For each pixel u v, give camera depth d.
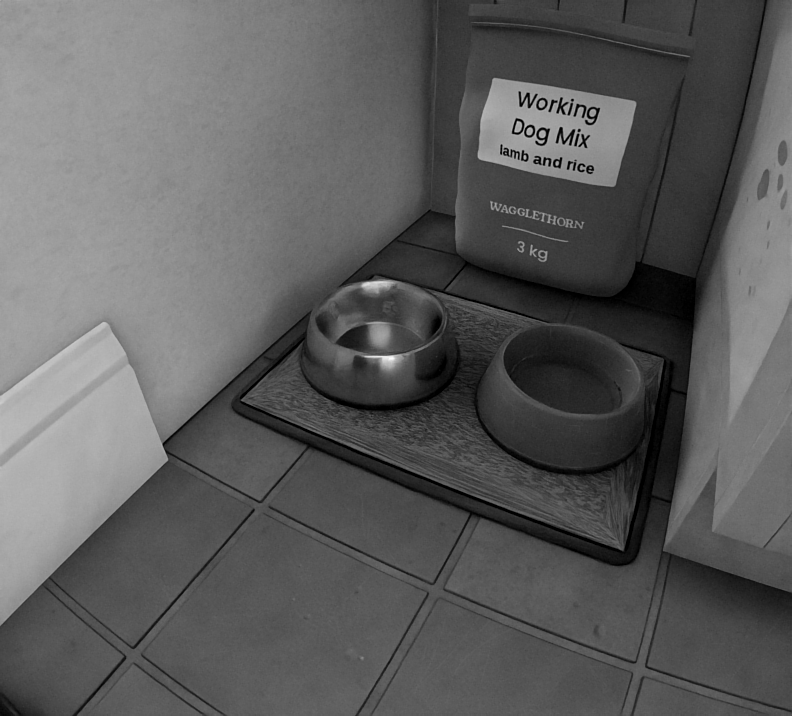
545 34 0.556
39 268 0.329
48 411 0.349
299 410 0.524
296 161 0.549
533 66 0.581
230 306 0.530
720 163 0.631
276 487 0.461
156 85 0.363
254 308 0.566
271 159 0.513
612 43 0.526
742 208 0.482
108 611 0.359
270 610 0.368
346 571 0.395
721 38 0.542
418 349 0.510
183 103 0.393
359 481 0.464
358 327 0.616
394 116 0.701
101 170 0.349
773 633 0.328
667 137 0.650
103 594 0.370
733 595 0.359
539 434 0.453
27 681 0.306
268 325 0.598
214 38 0.394
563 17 0.532
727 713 0.286
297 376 0.563
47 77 0.285
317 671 0.332
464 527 0.427
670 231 0.720
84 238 0.355
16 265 0.312
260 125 0.482
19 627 0.338
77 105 0.312
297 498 0.449
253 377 0.572
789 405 0.226
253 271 0.545
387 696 0.319
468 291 0.703
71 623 0.347
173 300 0.457
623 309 0.671
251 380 0.562
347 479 0.466
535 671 0.329
